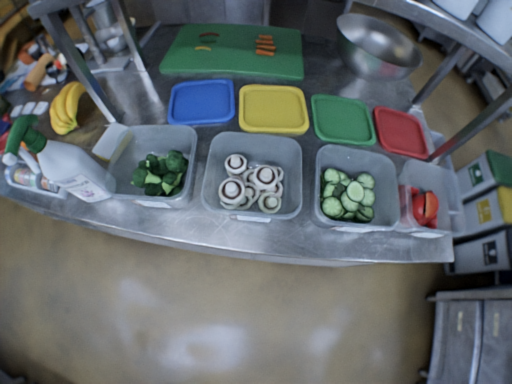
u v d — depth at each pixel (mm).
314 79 617
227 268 1246
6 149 196
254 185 444
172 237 429
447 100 1948
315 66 643
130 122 537
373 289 1203
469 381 527
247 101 567
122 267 1211
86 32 487
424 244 432
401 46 595
